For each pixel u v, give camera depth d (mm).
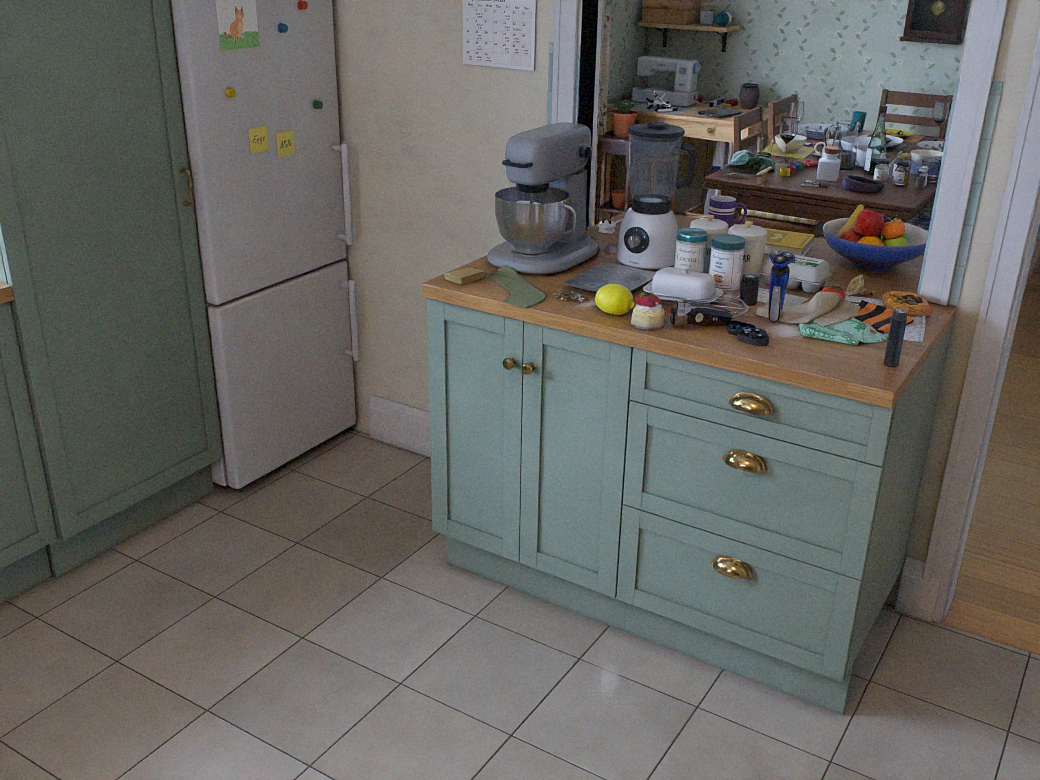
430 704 2550
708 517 2463
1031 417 4102
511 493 2776
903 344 2330
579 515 2686
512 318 2545
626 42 6381
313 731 2459
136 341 2973
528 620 2862
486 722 2497
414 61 3182
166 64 2829
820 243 3054
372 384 3773
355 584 3002
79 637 2762
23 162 2551
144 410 3058
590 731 2475
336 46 3322
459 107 3152
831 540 2317
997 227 2441
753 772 2365
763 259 2727
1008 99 2351
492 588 2996
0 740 2418
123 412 2994
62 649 2716
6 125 2491
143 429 3071
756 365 2234
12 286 2596
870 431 2169
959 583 3058
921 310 2485
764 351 2278
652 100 6108
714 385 2338
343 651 2728
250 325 3266
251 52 3009
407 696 2575
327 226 3463
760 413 2267
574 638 2793
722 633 2561
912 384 2260
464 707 2543
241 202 3112
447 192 3289
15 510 2787
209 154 2965
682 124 6046
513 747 2423
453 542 3065
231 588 2974
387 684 2614
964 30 5621
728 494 2420
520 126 3061
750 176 4502
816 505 2306
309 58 3211
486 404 2724
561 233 2751
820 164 4489
